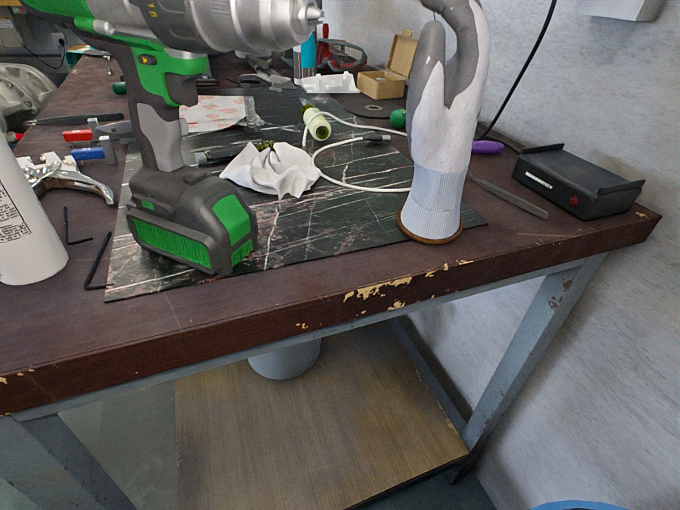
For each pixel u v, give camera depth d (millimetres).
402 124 640
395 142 597
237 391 933
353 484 779
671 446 511
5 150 260
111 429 1038
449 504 935
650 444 537
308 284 318
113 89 689
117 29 228
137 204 308
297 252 349
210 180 306
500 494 904
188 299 297
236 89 785
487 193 471
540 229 409
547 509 407
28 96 2159
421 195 358
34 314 276
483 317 832
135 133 287
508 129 665
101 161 484
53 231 308
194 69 236
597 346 584
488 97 694
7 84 2103
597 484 636
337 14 1249
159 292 301
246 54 967
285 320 305
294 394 935
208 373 969
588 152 538
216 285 311
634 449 561
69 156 457
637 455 559
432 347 1076
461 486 969
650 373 517
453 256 361
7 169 261
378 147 569
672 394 496
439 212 356
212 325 278
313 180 434
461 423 910
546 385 698
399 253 360
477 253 367
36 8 242
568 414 663
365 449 837
